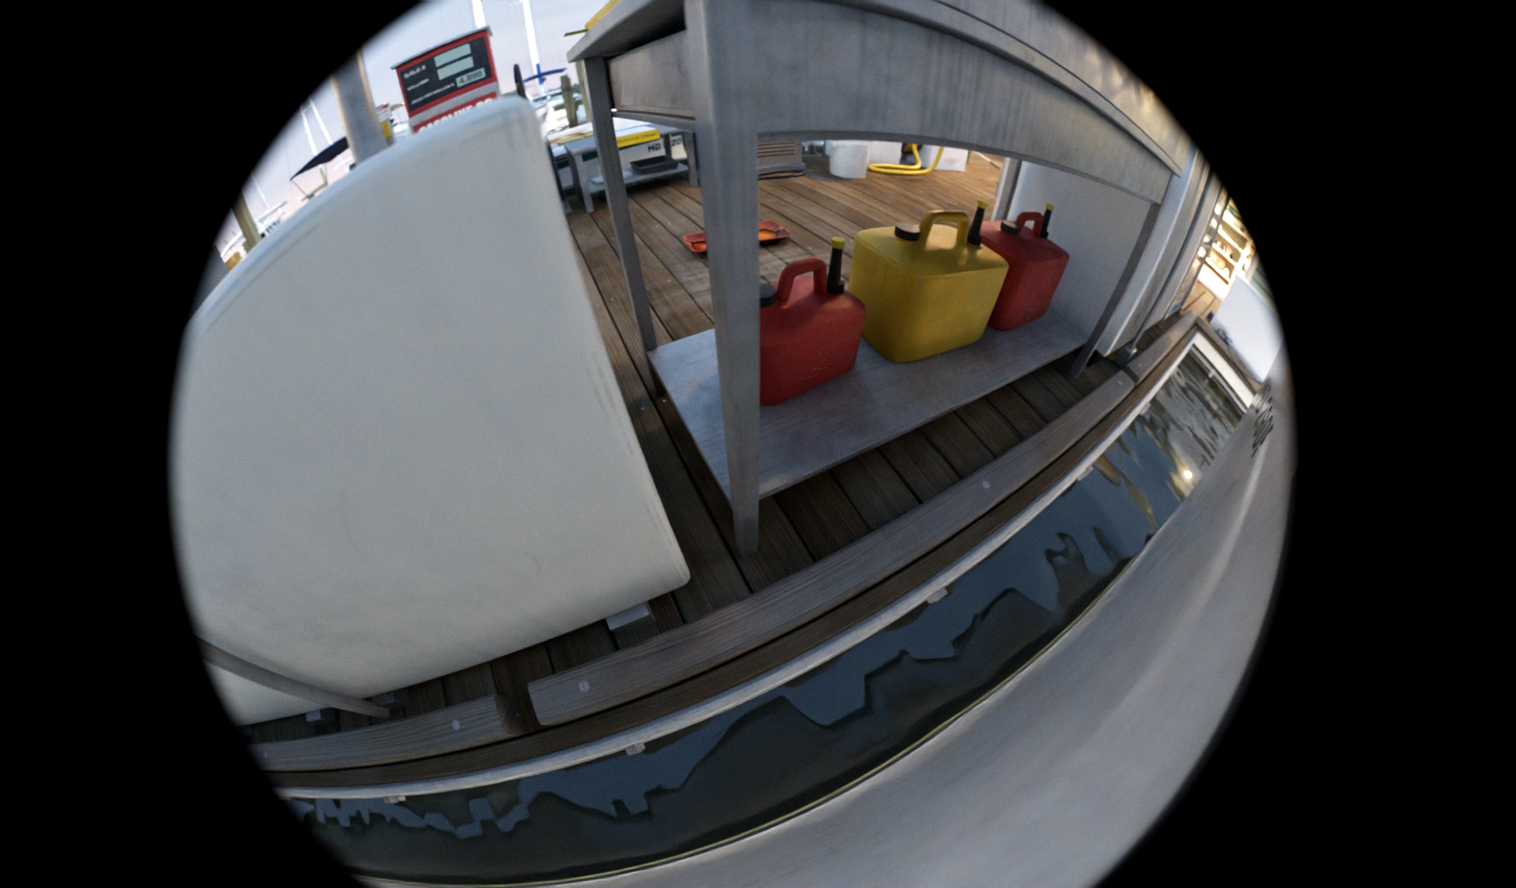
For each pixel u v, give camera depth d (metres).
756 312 0.365
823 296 0.774
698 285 1.432
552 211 0.198
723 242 0.294
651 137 1.837
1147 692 0.150
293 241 0.108
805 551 0.828
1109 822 0.074
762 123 0.224
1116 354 1.207
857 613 0.749
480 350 0.239
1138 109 0.224
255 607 0.243
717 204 0.266
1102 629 0.409
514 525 0.391
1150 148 0.301
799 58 0.185
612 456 0.384
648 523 0.505
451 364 0.234
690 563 0.824
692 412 0.844
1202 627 0.138
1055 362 1.157
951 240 0.798
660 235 1.746
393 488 0.276
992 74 0.213
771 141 0.254
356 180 0.114
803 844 0.359
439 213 0.158
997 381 0.874
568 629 0.661
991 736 0.373
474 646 0.563
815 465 0.755
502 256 0.200
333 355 0.174
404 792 0.515
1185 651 0.140
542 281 0.226
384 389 0.215
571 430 0.335
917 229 0.725
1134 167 0.368
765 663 0.705
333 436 0.210
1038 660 0.698
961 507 0.785
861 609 0.753
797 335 0.719
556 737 0.620
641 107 0.402
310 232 0.113
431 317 0.202
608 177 0.607
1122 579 0.710
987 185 2.580
